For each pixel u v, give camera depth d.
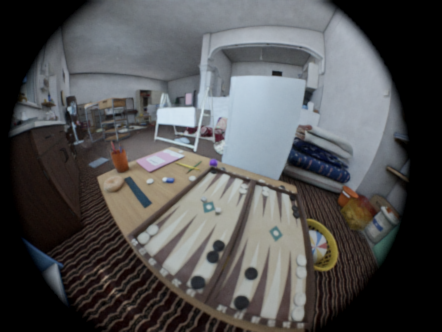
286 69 2.584
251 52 2.482
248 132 0.482
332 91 0.910
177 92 6.737
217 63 2.738
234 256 0.148
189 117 1.349
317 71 1.239
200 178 0.384
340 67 0.532
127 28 1.016
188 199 0.299
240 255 0.161
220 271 0.123
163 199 0.297
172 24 1.319
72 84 1.801
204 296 0.085
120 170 0.382
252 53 2.530
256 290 0.094
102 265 0.201
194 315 0.137
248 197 0.297
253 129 0.461
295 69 2.393
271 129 0.405
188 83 6.016
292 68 2.438
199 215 0.252
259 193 0.339
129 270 0.236
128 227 0.191
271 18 0.834
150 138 2.045
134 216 0.223
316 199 0.661
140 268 0.261
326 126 1.199
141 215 0.232
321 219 0.468
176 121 1.495
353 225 0.285
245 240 0.191
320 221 0.456
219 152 1.448
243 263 0.145
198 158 0.585
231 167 0.517
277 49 1.878
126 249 0.314
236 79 0.417
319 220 0.465
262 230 0.211
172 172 0.437
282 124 0.366
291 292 0.073
